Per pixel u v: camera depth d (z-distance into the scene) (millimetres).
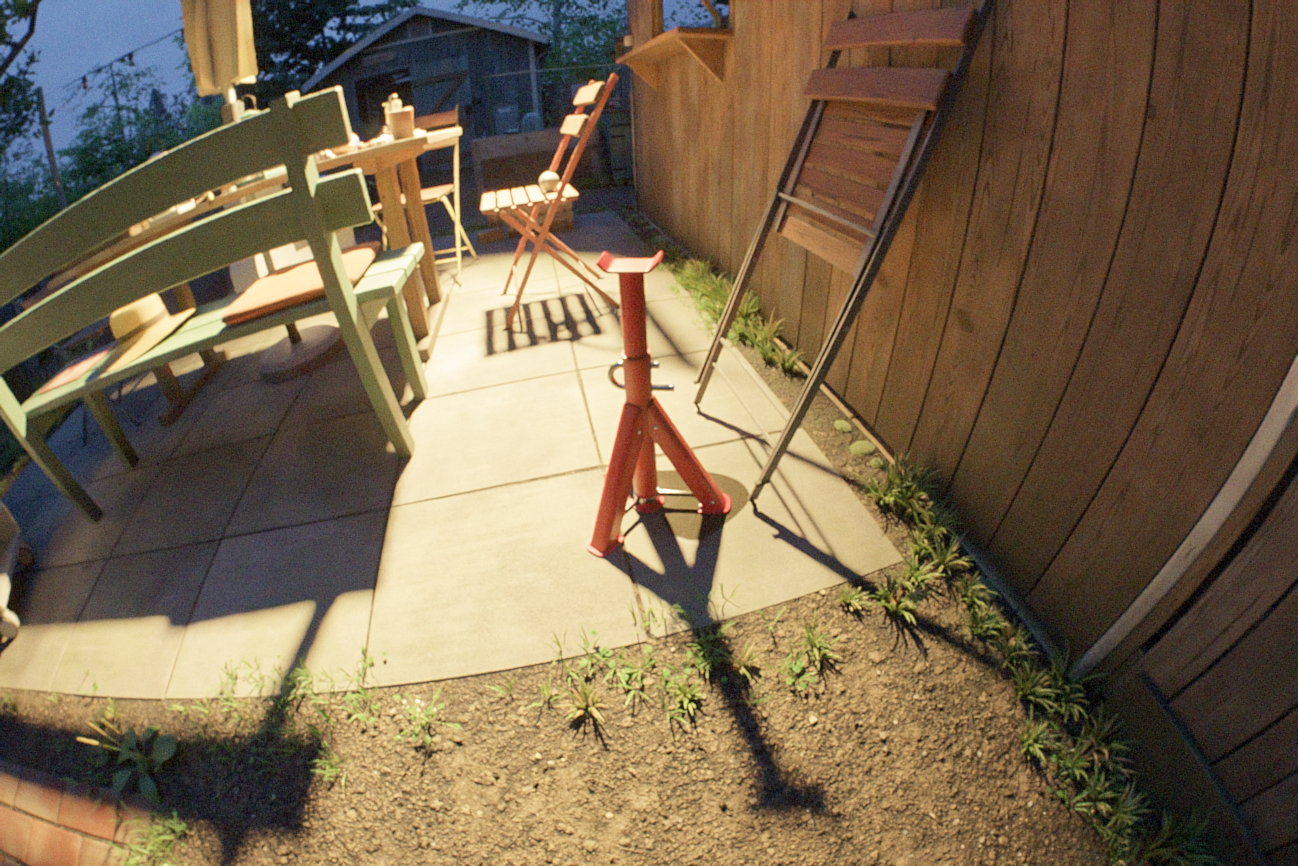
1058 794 487
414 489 1068
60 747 370
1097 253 512
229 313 805
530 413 1307
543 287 2092
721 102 1582
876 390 1133
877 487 1025
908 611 803
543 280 2168
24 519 831
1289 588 645
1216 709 357
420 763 586
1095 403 569
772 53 1171
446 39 5949
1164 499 469
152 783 406
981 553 890
